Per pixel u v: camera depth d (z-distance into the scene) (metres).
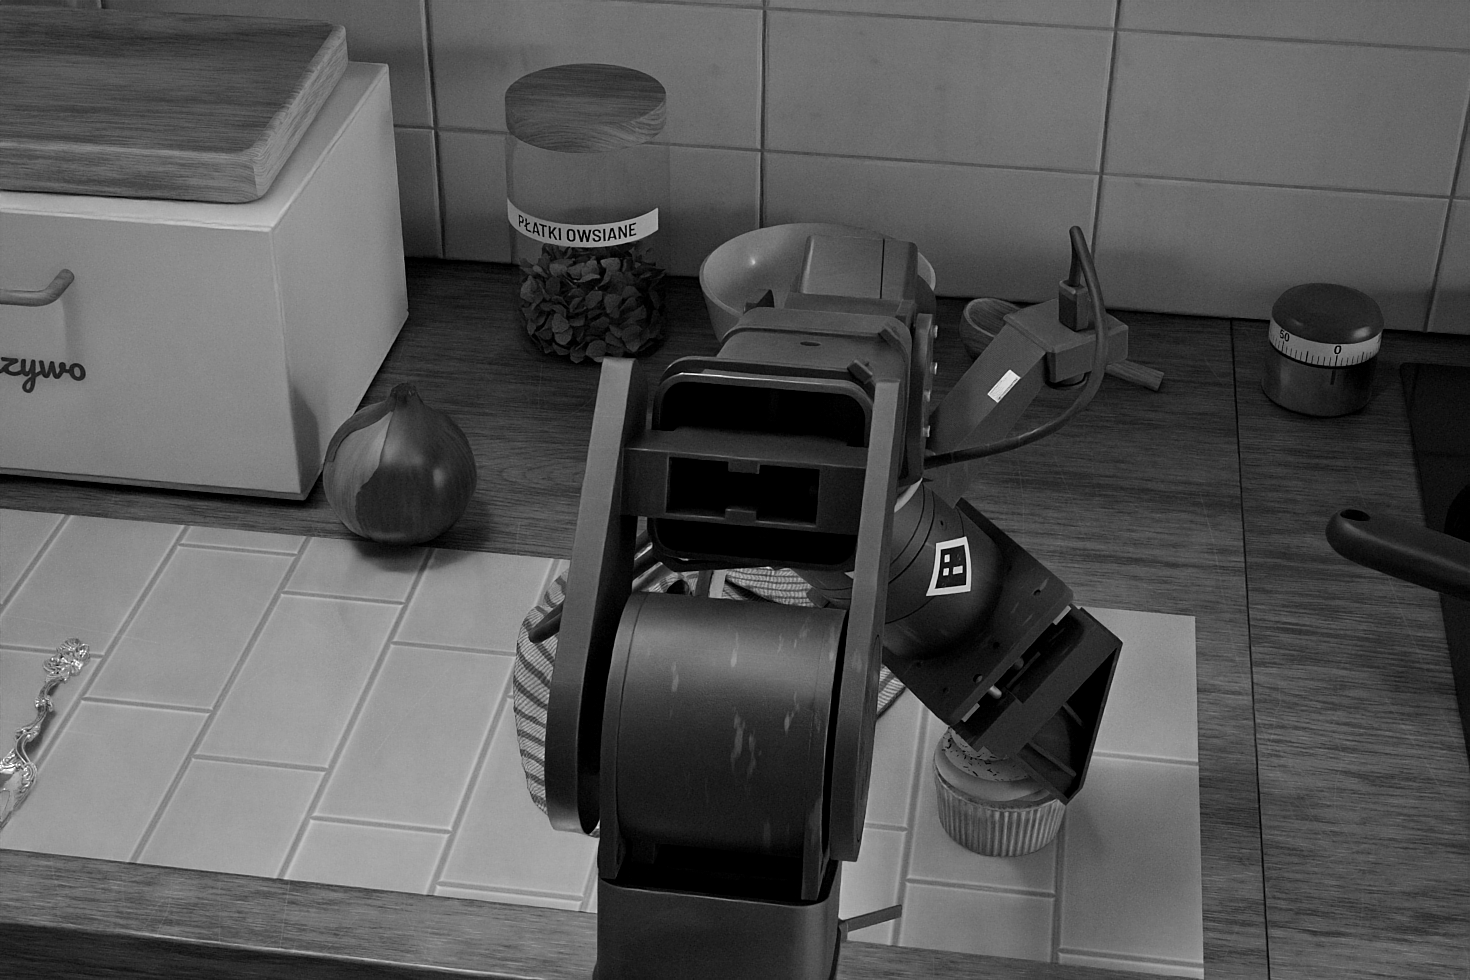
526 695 1.097
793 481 0.658
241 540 1.216
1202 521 1.238
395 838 1.023
